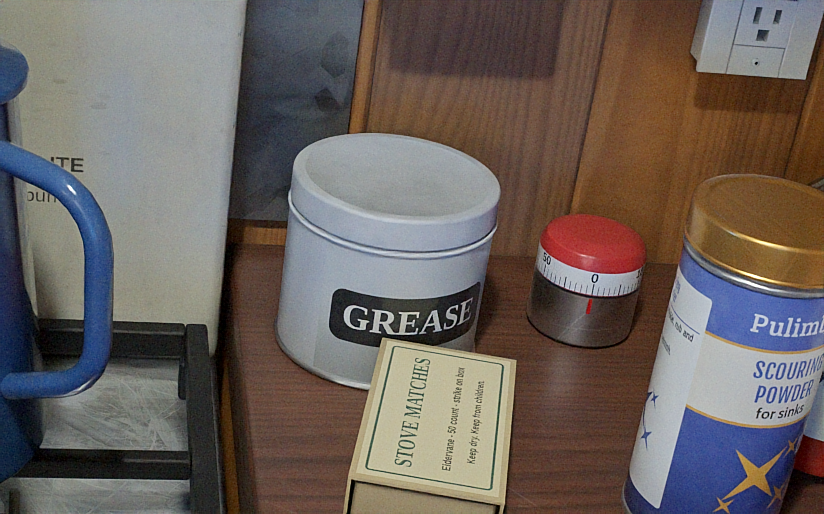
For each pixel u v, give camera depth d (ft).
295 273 2.586
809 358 2.151
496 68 2.947
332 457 2.401
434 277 2.507
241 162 2.936
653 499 2.299
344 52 2.861
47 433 2.576
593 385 2.707
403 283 2.495
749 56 2.927
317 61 2.861
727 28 2.892
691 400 2.198
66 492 2.440
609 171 3.097
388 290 2.499
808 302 2.093
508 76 2.959
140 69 2.540
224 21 2.524
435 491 2.170
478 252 2.555
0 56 2.055
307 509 2.272
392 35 2.880
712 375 2.164
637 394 2.700
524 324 2.872
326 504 2.290
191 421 2.439
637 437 2.349
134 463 2.325
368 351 2.554
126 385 2.739
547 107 3.005
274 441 2.418
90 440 2.575
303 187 2.514
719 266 2.106
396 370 2.446
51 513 2.388
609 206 3.136
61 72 2.521
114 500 2.439
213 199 2.676
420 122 2.976
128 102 2.565
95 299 2.006
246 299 2.812
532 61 2.952
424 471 2.207
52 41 2.493
